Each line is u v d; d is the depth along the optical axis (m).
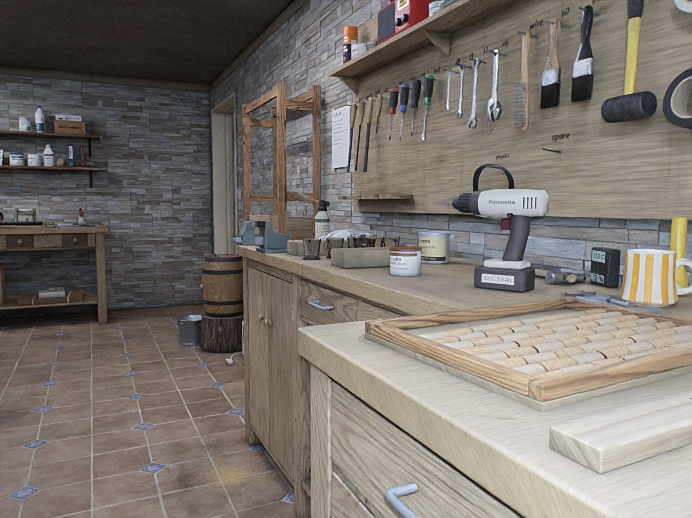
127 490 2.007
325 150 2.932
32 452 2.312
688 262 0.958
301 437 1.773
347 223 2.706
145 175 5.416
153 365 3.565
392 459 0.588
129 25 3.753
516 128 1.565
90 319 4.982
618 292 1.124
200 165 5.639
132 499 1.946
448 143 1.864
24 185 4.983
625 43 1.240
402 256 1.372
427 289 1.157
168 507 1.895
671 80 1.146
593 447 0.366
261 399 2.193
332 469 0.750
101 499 1.945
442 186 1.905
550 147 1.453
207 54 4.473
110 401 2.912
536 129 1.496
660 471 0.367
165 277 5.585
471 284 1.232
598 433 0.385
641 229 1.265
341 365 0.658
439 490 0.508
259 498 1.955
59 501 1.931
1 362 3.623
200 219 5.684
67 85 5.060
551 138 1.448
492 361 0.576
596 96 1.316
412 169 2.077
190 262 5.679
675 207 1.148
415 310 1.078
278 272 1.933
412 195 2.081
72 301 4.742
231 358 3.732
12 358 3.718
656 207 1.186
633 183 1.235
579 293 1.063
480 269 1.168
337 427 0.721
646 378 0.545
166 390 3.086
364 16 2.470
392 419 0.548
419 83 1.953
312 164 3.111
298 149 3.304
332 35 2.796
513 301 1.015
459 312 0.792
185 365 3.567
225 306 3.869
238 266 3.902
